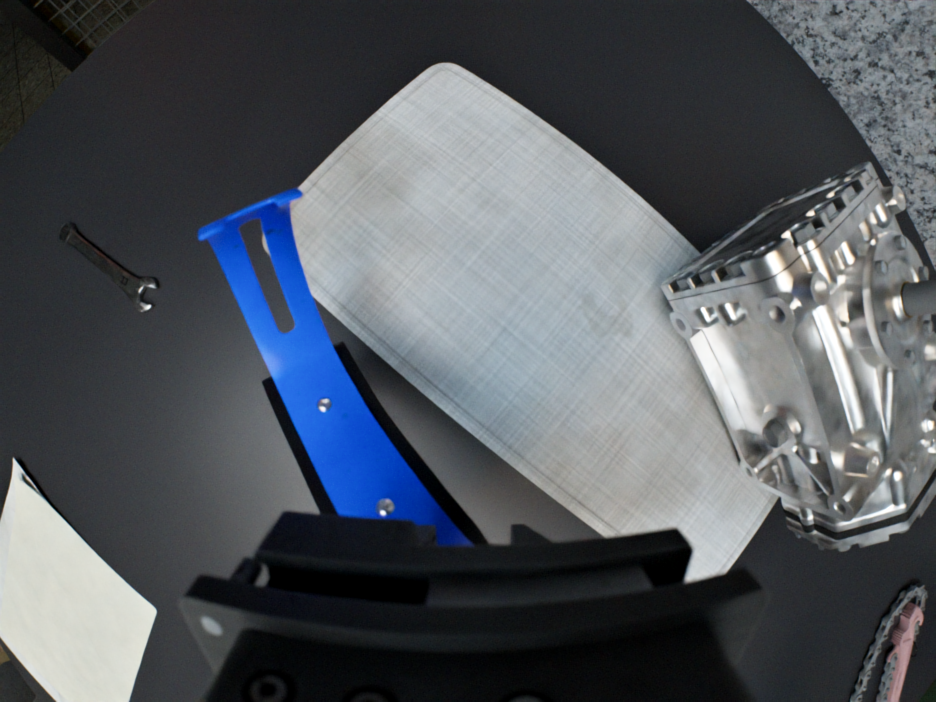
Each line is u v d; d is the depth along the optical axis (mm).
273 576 73
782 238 159
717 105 312
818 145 319
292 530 77
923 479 156
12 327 262
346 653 50
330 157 287
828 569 288
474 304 285
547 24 309
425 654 52
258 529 268
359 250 283
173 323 274
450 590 65
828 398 163
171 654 251
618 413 285
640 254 293
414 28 302
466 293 285
